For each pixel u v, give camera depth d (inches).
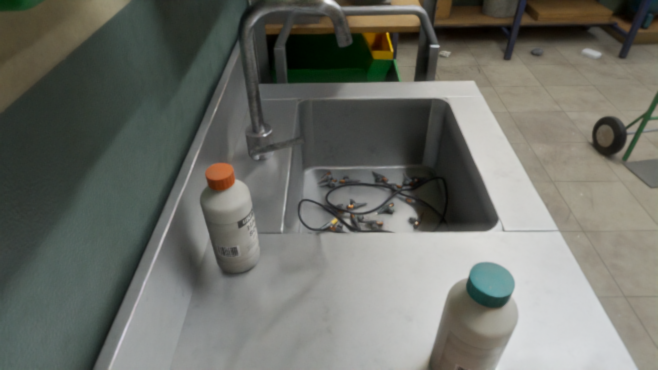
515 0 125.52
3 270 10.18
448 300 15.43
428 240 23.67
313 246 23.47
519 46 130.82
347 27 24.39
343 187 38.73
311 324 19.78
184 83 22.72
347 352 18.69
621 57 122.57
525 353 18.51
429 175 39.85
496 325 14.36
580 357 18.33
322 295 21.00
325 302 20.68
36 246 11.31
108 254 14.91
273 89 37.77
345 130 38.37
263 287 21.42
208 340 19.24
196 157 22.08
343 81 47.93
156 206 18.98
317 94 36.92
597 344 18.78
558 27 142.46
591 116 98.88
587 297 20.65
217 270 22.30
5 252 10.24
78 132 13.23
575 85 110.71
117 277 15.51
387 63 61.34
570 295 20.75
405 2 47.17
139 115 17.41
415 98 36.32
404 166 40.86
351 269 22.20
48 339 11.75
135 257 16.93
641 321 58.07
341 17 23.90
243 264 21.74
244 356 18.63
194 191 21.65
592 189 79.17
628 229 71.23
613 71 116.57
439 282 21.47
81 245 13.32
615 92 107.48
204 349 18.91
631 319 58.33
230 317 20.13
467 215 30.62
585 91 108.15
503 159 29.28
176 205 19.25
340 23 24.07
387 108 36.91
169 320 18.22
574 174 82.64
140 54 17.55
